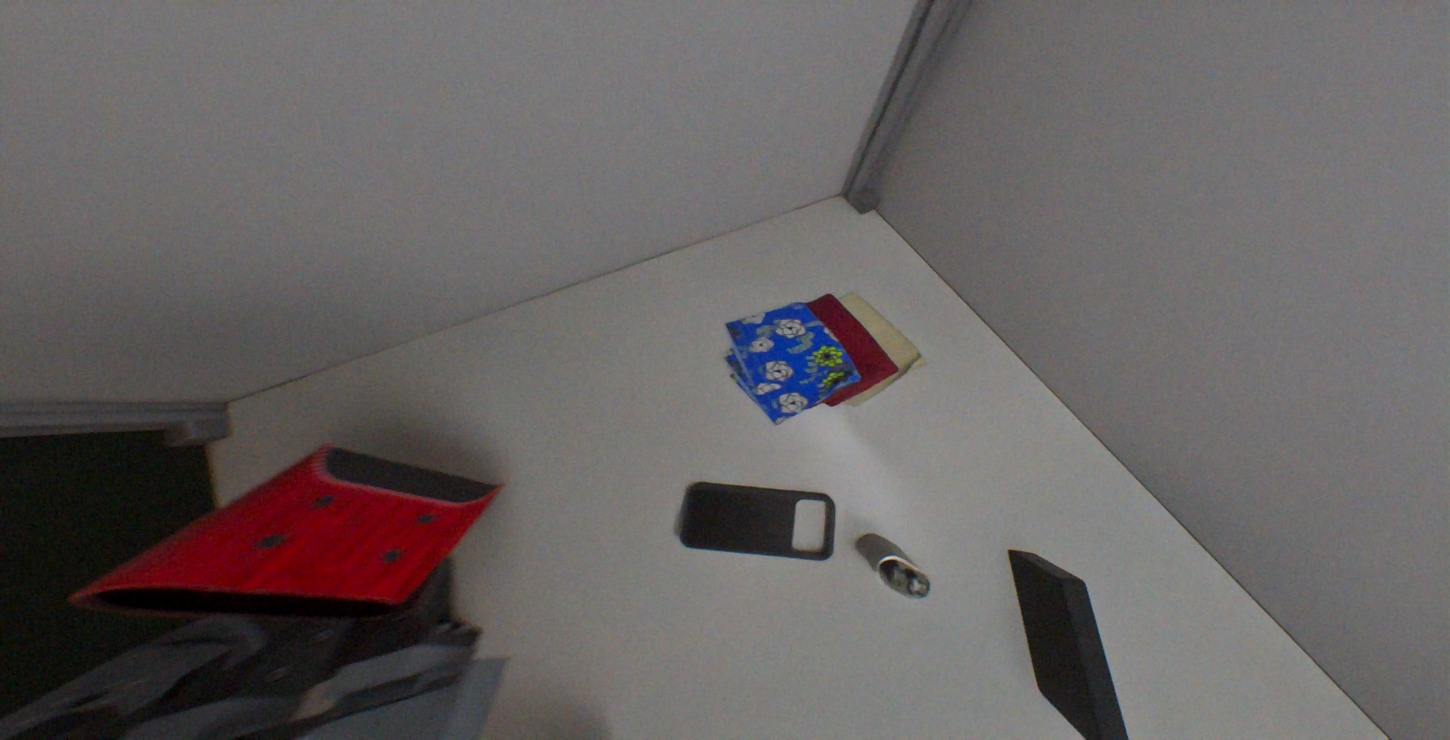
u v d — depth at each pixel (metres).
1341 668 0.294
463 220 0.278
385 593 0.172
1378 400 0.190
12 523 0.659
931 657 0.312
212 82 0.154
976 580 0.332
